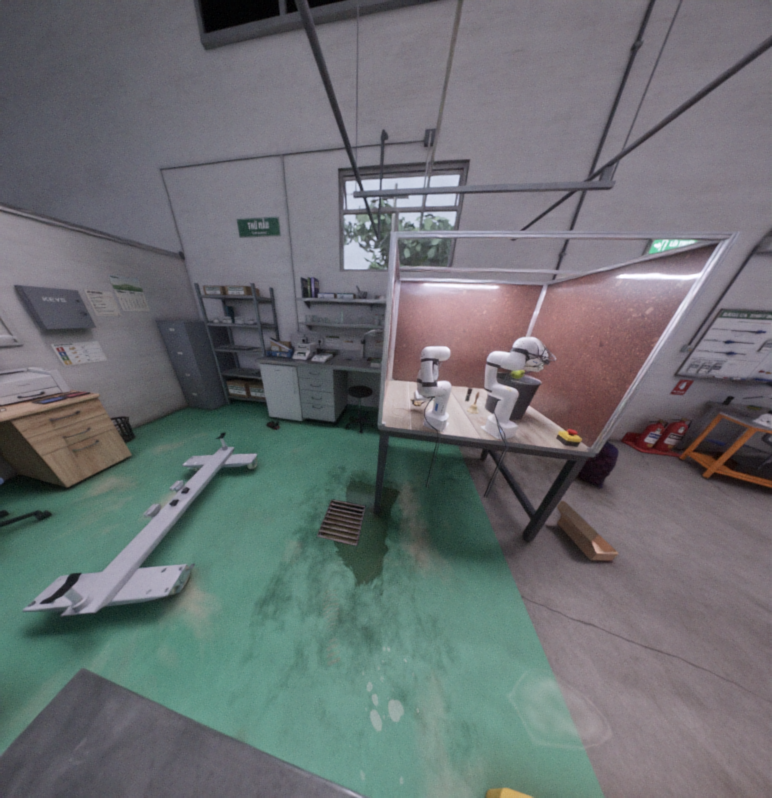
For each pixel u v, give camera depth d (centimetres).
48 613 86.2
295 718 66.6
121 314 207.9
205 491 153.1
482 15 141.8
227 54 174.7
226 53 174.5
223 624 86.9
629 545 126.7
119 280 202.9
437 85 160.1
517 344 87.1
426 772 59.0
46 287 160.5
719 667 79.6
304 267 238.1
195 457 168.8
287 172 203.0
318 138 187.6
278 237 229.8
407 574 108.7
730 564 117.1
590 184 102.8
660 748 63.2
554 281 130.4
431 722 66.9
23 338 152.8
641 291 81.5
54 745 22.3
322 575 106.5
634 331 82.8
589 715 68.9
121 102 203.3
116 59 189.6
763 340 183.8
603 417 92.2
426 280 152.1
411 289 158.2
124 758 21.9
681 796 56.3
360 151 186.1
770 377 193.9
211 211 231.2
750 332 183.4
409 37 152.4
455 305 156.9
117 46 185.5
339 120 78.8
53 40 192.1
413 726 66.1
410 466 192.1
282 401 250.4
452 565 113.6
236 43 170.8
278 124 188.6
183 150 211.2
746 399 206.5
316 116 181.4
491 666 79.0
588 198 170.2
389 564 113.0
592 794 56.5
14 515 126.1
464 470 189.5
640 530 136.7
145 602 91.9
